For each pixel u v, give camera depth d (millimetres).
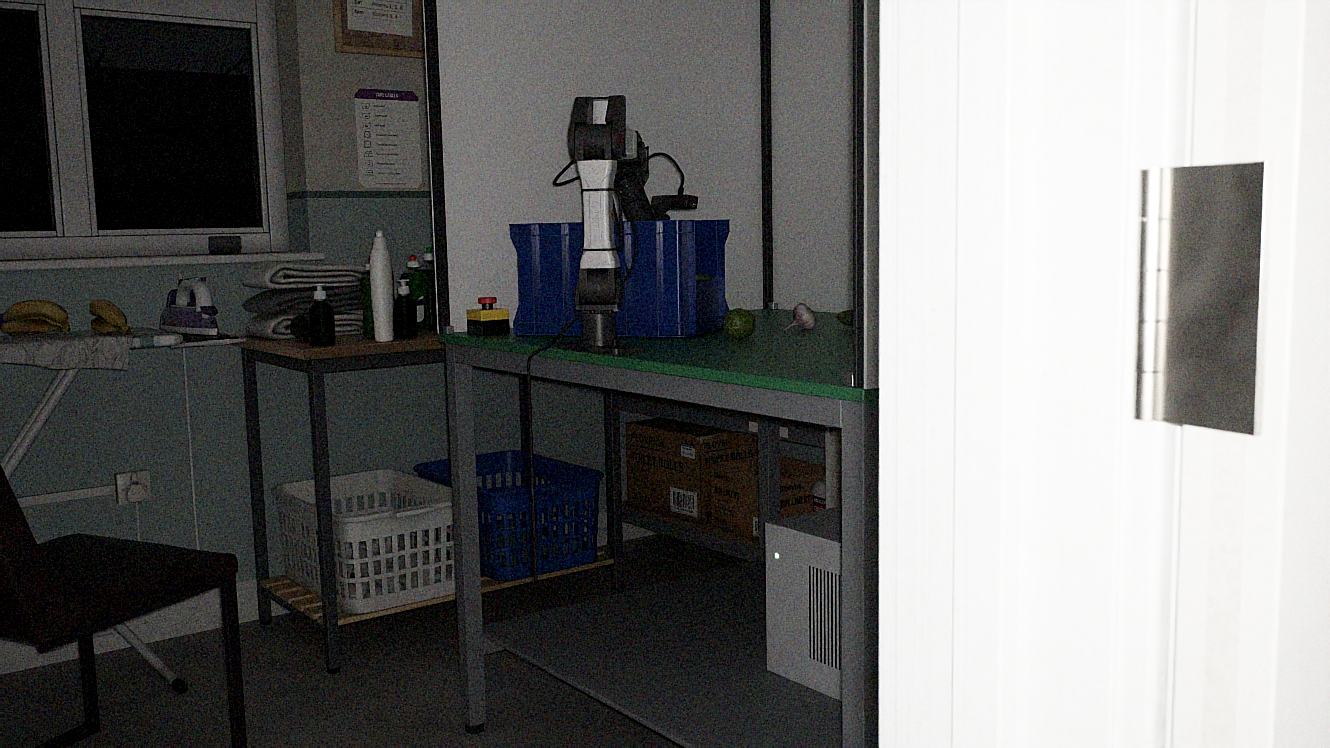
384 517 3141
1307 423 437
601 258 2169
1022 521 532
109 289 3245
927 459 572
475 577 2677
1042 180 508
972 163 521
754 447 4094
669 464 4065
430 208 3800
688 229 2412
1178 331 464
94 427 3252
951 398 557
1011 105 504
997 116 509
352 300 3360
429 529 3238
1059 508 516
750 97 3093
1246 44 433
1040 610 529
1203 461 463
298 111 3546
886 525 603
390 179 3707
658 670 2444
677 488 4044
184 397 3389
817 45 2958
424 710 2854
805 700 2274
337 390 3664
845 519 1668
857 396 1614
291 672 3120
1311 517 444
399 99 3703
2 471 2072
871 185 1570
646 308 2422
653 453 4127
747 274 3140
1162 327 471
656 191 2943
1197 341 457
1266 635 445
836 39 2904
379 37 3638
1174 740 486
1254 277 433
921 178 559
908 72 560
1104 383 493
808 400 1707
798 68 3019
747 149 3103
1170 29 462
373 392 3736
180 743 2697
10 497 2084
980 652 542
